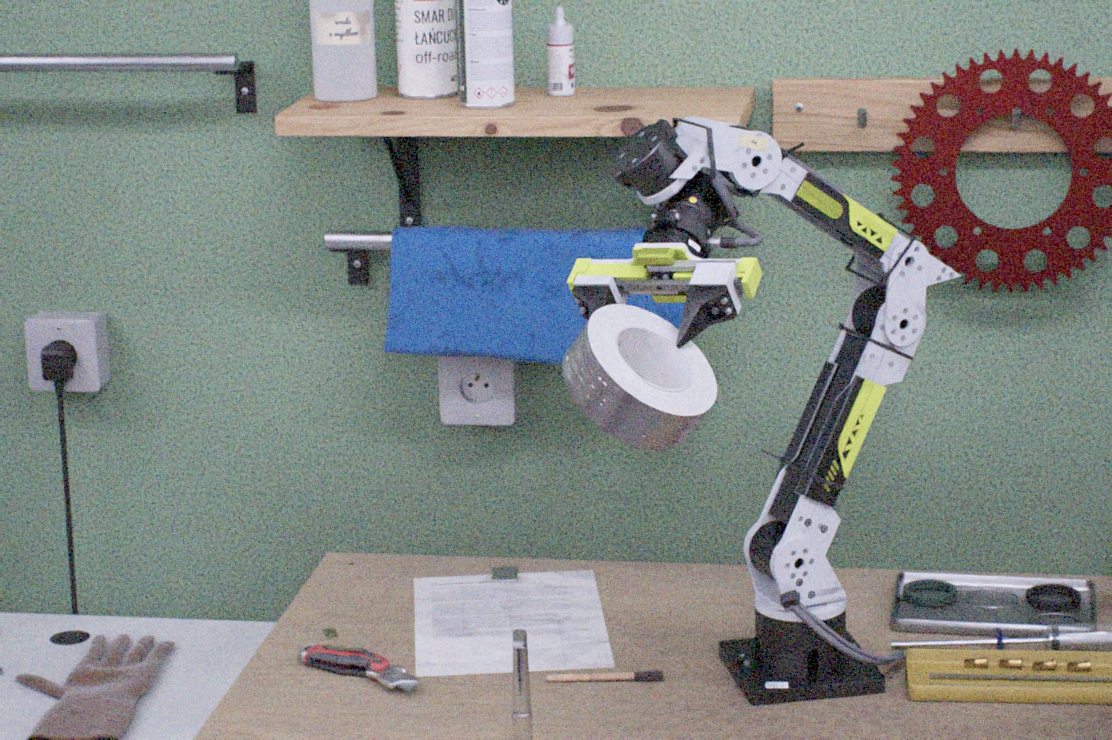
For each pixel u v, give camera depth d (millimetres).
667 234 2288
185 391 2905
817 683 2456
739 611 2697
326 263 2835
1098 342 2714
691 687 2493
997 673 2500
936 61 2662
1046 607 2667
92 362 2859
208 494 2935
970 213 2647
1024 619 2644
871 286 2476
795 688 2446
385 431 2877
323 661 2568
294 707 2470
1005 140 2648
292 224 2829
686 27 2696
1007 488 2774
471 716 2437
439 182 2788
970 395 2753
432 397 2857
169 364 2899
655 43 2706
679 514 2845
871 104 2662
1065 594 2714
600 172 2754
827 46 2677
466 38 2578
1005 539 2790
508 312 2707
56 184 2863
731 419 2805
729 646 2558
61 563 2990
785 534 2443
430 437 2870
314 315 2854
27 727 2589
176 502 2944
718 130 2300
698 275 2245
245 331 2873
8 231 2888
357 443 2887
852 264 2735
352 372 2864
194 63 2703
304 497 2915
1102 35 2627
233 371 2888
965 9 2643
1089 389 2729
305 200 2819
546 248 2685
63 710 2591
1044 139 2641
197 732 2564
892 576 2792
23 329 2917
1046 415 2745
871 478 2796
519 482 2867
